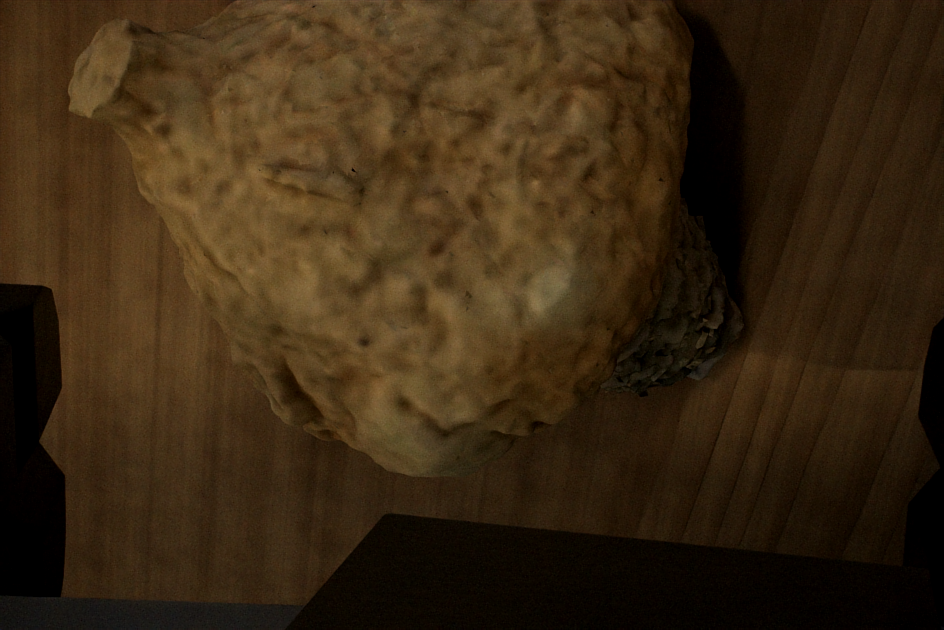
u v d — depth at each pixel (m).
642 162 0.129
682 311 0.145
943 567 0.101
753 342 0.159
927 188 0.150
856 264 0.154
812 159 0.150
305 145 0.126
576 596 0.052
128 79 0.127
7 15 0.157
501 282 0.127
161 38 0.129
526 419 0.132
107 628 0.053
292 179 0.125
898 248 0.153
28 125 0.162
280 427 0.172
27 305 0.098
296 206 0.127
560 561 0.055
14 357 0.098
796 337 0.158
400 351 0.128
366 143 0.126
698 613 0.051
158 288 0.167
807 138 0.150
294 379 0.134
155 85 0.128
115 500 0.179
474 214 0.127
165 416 0.174
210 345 0.169
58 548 0.107
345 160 0.126
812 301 0.156
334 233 0.127
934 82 0.146
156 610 0.054
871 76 0.146
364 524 0.175
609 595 0.052
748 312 0.158
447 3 0.128
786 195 0.152
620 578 0.053
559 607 0.050
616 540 0.057
